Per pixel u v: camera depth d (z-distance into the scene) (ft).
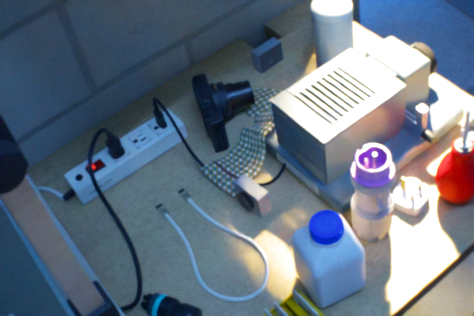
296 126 3.072
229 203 3.326
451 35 7.558
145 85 3.950
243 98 3.601
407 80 3.168
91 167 3.193
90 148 3.214
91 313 2.275
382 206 2.765
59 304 2.458
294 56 3.992
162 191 3.443
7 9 3.083
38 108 3.542
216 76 3.977
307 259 2.654
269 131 3.399
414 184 3.143
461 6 7.716
